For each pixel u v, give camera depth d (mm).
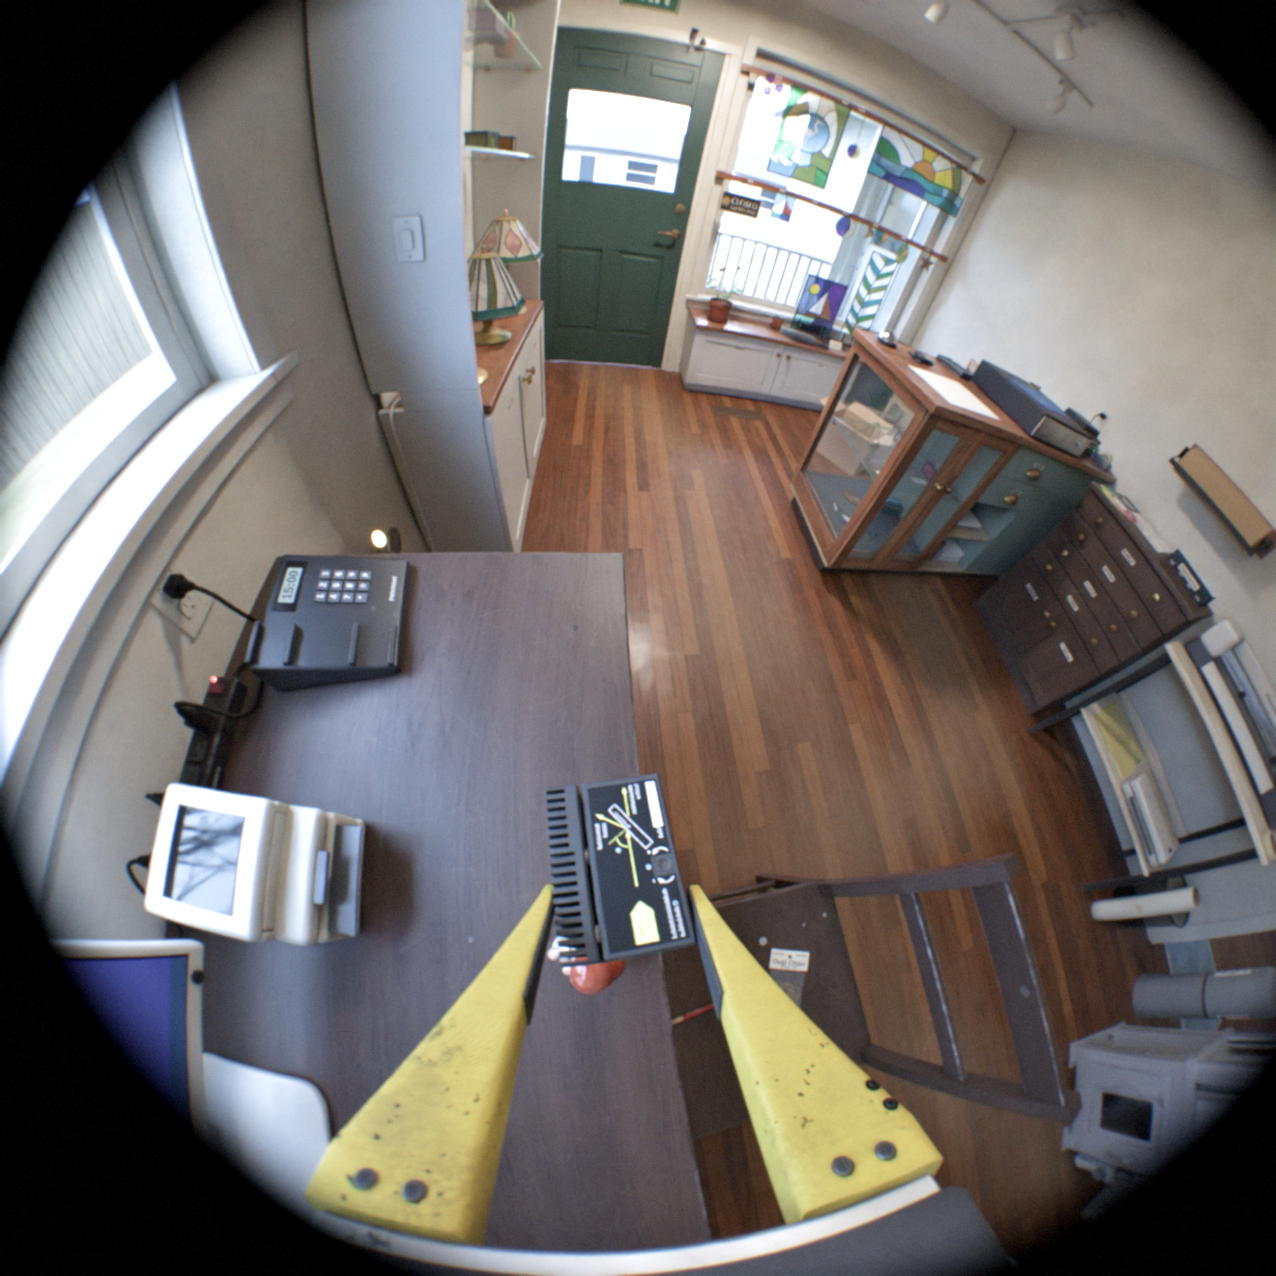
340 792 352
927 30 782
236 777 309
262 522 465
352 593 455
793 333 2296
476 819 385
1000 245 1743
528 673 502
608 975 249
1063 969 896
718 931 120
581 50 1026
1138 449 1267
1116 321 1224
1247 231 502
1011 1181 405
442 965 284
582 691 506
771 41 1054
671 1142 218
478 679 480
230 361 359
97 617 177
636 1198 170
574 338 2414
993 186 1629
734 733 1287
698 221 1896
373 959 264
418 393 789
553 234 1830
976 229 1872
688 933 127
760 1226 389
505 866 364
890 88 1233
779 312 2465
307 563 439
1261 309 579
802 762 1272
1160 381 1095
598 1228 140
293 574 418
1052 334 1592
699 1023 481
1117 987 829
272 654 354
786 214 1848
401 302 612
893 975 890
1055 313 1539
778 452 2348
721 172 1636
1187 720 1056
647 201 1769
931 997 398
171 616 287
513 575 584
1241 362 726
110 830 155
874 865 1099
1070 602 1384
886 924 987
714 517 1872
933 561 1898
